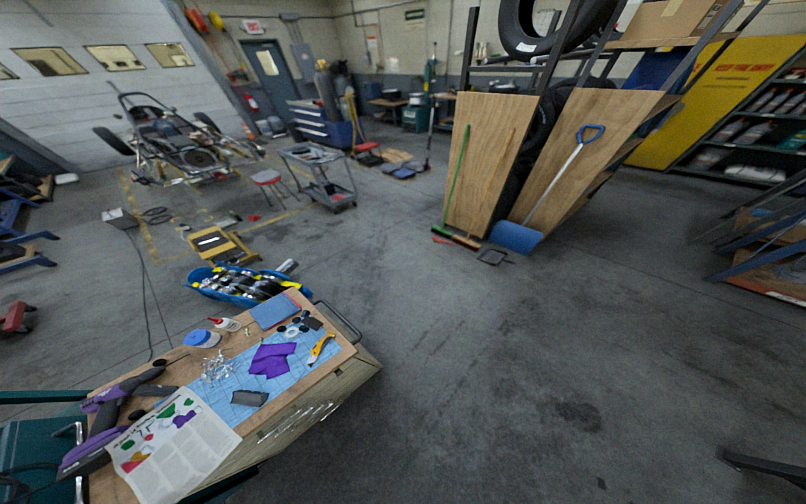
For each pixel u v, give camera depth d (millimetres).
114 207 3344
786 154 2762
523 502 1021
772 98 2568
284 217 2910
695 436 1158
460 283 1971
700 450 1119
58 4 3361
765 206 2586
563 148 1572
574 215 2636
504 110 1327
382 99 5960
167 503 521
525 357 1486
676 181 3110
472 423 1242
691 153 3259
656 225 2428
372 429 1244
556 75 3608
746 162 2999
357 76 6267
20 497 492
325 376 694
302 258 2310
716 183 3019
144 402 654
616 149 1391
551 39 1183
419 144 4810
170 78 4419
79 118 4067
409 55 4914
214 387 674
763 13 2281
